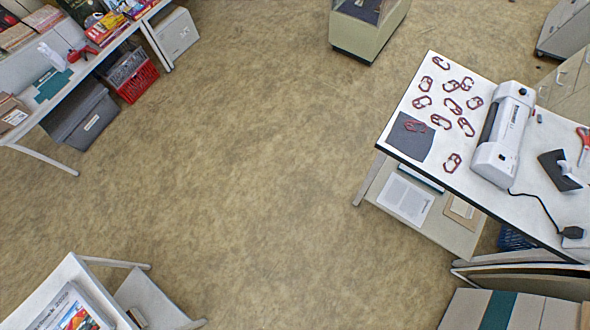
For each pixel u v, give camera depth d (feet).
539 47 6.769
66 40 5.431
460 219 4.591
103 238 5.722
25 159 6.888
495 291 3.407
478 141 2.970
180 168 6.350
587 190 2.629
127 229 5.789
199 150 6.513
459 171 2.859
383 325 4.649
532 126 3.020
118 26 5.535
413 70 7.097
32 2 5.205
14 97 4.920
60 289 3.135
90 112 6.337
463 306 3.937
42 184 6.474
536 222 2.531
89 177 6.447
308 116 6.681
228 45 7.976
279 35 7.982
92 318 2.824
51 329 2.801
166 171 6.344
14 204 6.272
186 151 6.531
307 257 5.328
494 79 6.839
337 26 6.666
